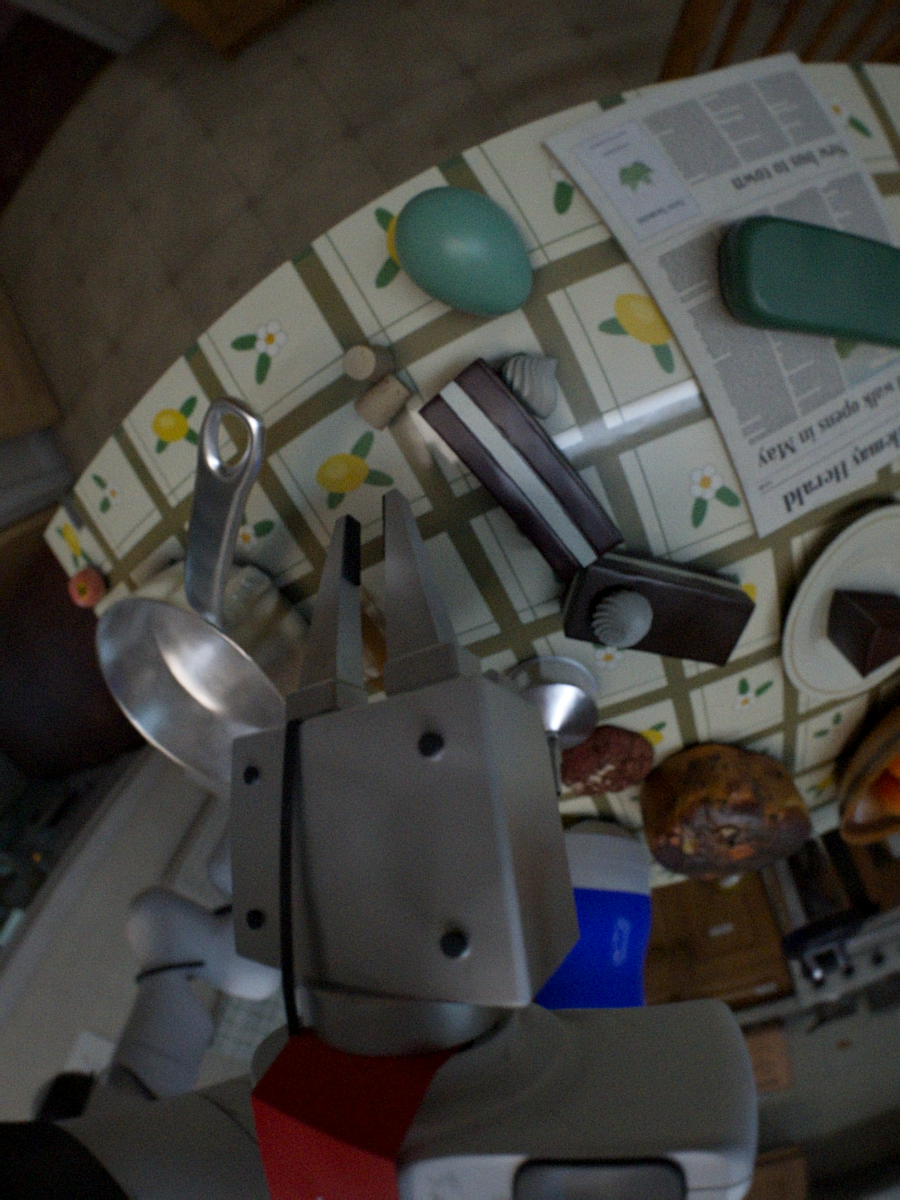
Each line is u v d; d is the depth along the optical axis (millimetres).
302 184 675
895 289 119
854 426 192
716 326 186
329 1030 65
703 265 170
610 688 326
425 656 118
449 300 177
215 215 713
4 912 1926
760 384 196
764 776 311
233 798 116
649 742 351
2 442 876
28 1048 349
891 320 128
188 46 414
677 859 305
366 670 348
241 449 269
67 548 334
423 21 423
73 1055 428
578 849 373
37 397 910
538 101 530
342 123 590
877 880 364
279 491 281
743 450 218
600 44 418
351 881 86
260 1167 53
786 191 132
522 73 493
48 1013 455
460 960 67
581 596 244
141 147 585
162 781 1124
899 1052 472
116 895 812
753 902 1053
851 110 85
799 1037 793
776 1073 619
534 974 64
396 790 91
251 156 631
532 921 72
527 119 559
